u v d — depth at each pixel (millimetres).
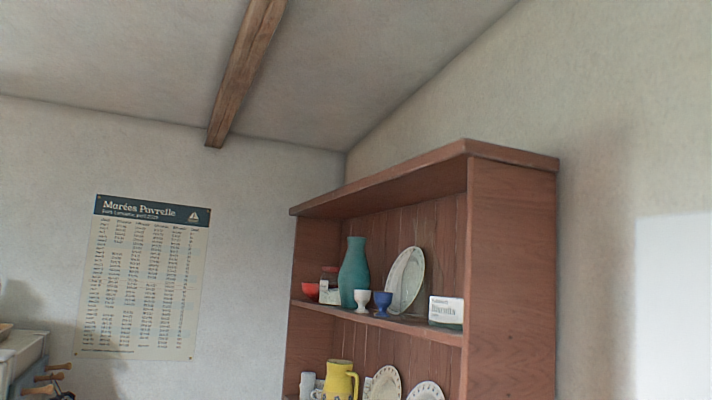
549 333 884
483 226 855
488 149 868
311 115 1731
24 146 1602
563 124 957
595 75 896
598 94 884
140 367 1656
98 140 1698
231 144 1887
